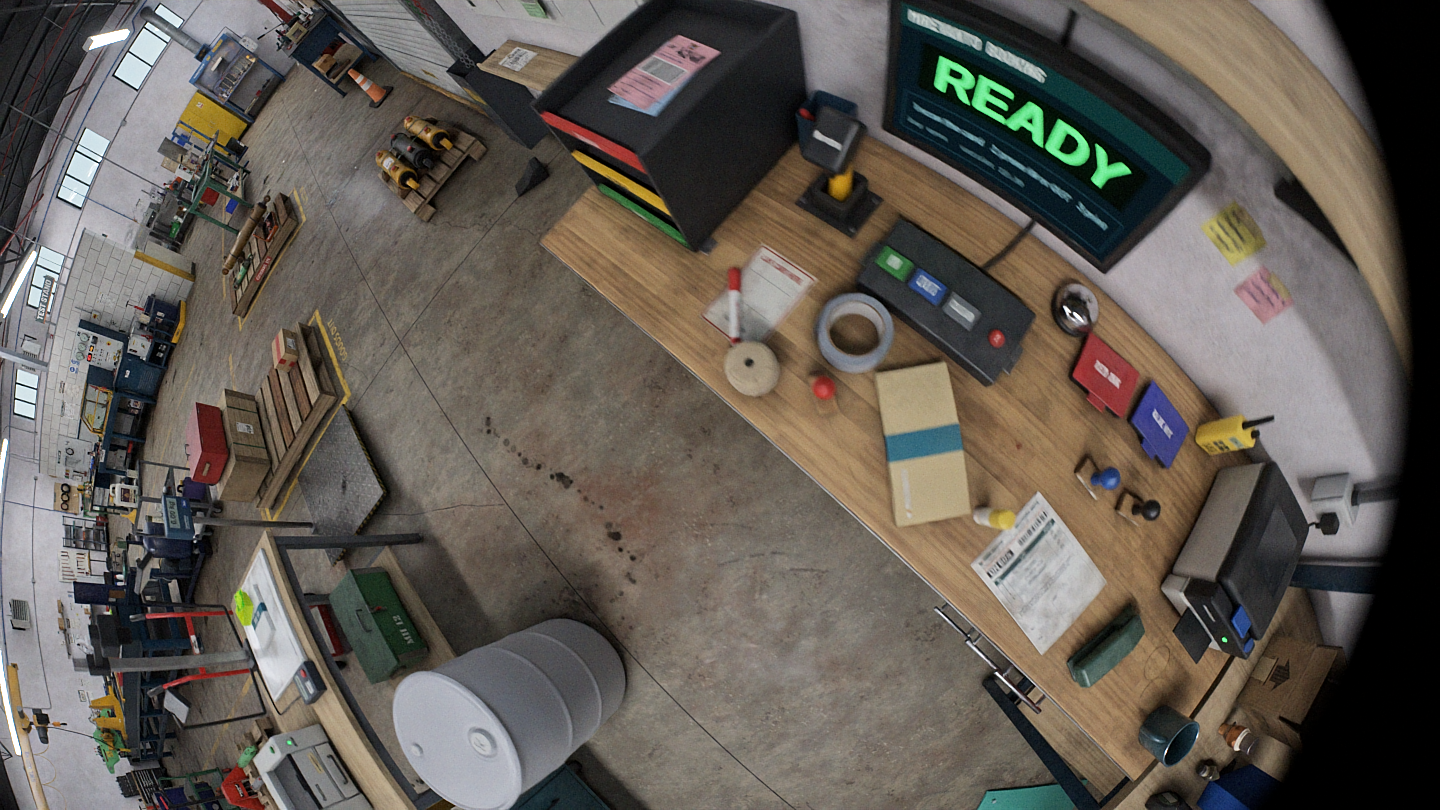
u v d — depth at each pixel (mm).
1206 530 261
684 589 1463
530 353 1983
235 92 6243
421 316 2350
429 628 1565
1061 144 315
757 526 1434
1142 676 267
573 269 856
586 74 659
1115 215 307
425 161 2341
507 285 2149
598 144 595
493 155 2508
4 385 4004
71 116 3312
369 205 2975
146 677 2359
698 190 647
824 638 1234
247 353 3338
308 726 950
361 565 2081
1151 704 233
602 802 1199
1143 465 377
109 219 5379
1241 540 178
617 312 1867
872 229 651
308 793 677
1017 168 401
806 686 1201
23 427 4768
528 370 1963
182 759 2985
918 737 978
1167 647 258
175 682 1031
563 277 2027
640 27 651
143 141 5199
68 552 5049
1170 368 380
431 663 1517
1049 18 252
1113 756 231
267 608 1120
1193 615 224
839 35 537
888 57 429
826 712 1142
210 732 2590
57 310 5007
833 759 1065
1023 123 342
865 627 1193
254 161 5340
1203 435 311
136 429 4836
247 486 2338
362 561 2085
